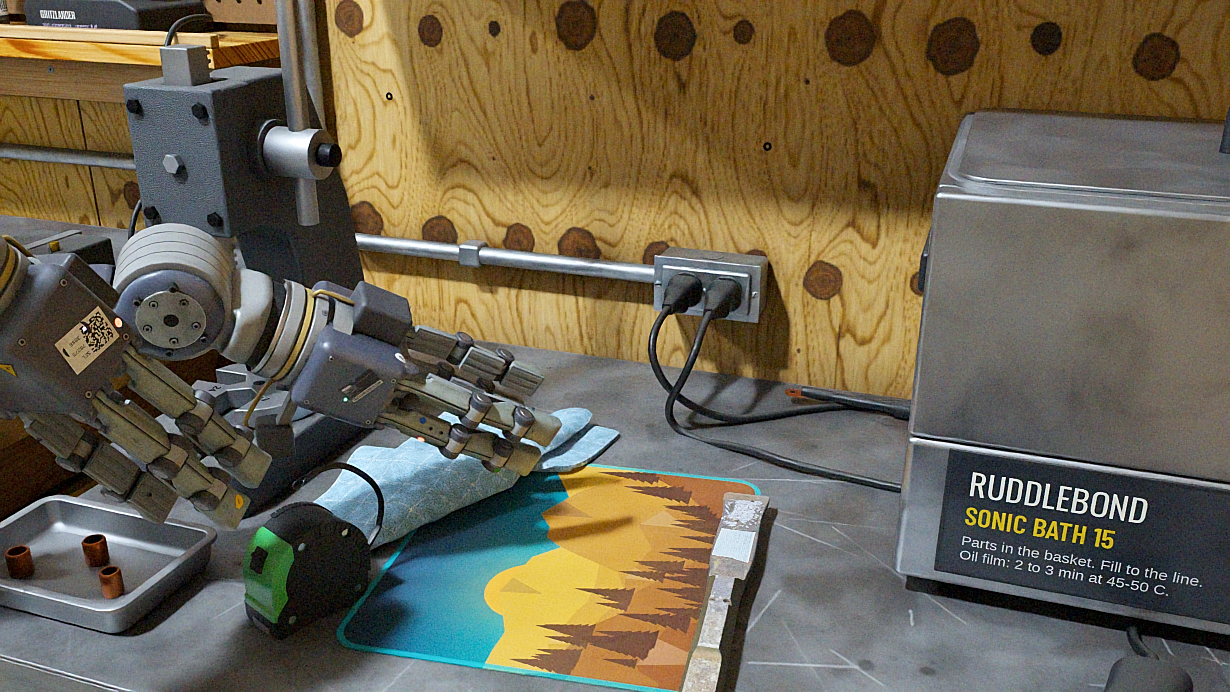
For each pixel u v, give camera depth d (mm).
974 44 926
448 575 767
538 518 839
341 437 949
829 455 941
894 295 1026
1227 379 625
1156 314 625
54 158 1280
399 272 1203
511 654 685
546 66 1061
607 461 929
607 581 760
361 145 1163
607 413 1018
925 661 683
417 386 705
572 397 1051
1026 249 637
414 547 800
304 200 838
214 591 750
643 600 740
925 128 963
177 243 648
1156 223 608
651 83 1032
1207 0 858
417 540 809
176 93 786
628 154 1065
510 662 678
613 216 1094
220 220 812
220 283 643
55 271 514
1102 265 626
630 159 1066
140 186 827
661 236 1084
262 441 722
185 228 667
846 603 740
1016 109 871
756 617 725
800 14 965
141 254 637
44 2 1073
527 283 1154
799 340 1074
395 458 867
